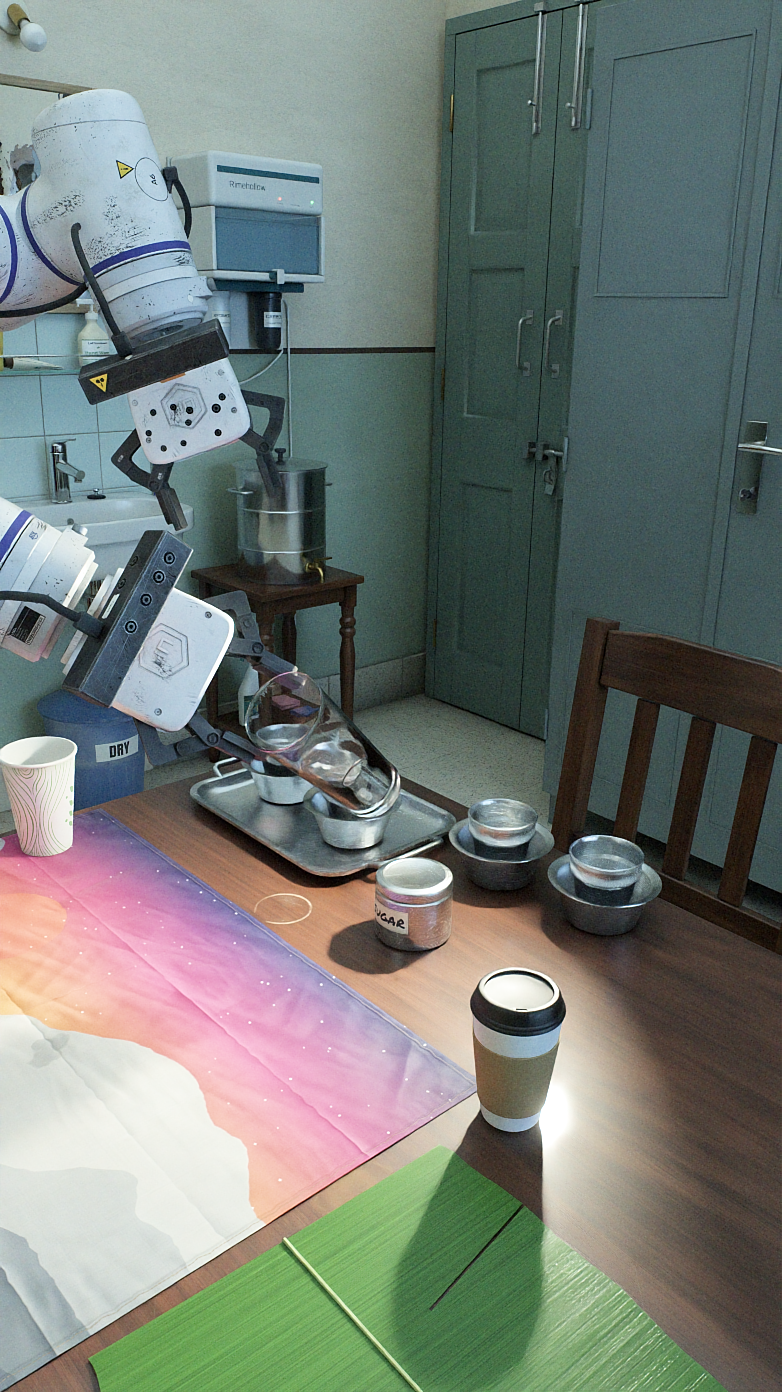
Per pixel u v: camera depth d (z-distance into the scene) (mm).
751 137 2050
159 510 2759
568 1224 671
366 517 3500
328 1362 577
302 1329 596
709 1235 665
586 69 2823
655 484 2384
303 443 3250
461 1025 861
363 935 983
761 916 1291
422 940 955
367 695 3703
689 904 1356
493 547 3452
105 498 2767
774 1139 745
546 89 2926
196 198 2653
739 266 2125
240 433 955
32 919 994
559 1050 833
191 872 1087
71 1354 578
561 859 1040
